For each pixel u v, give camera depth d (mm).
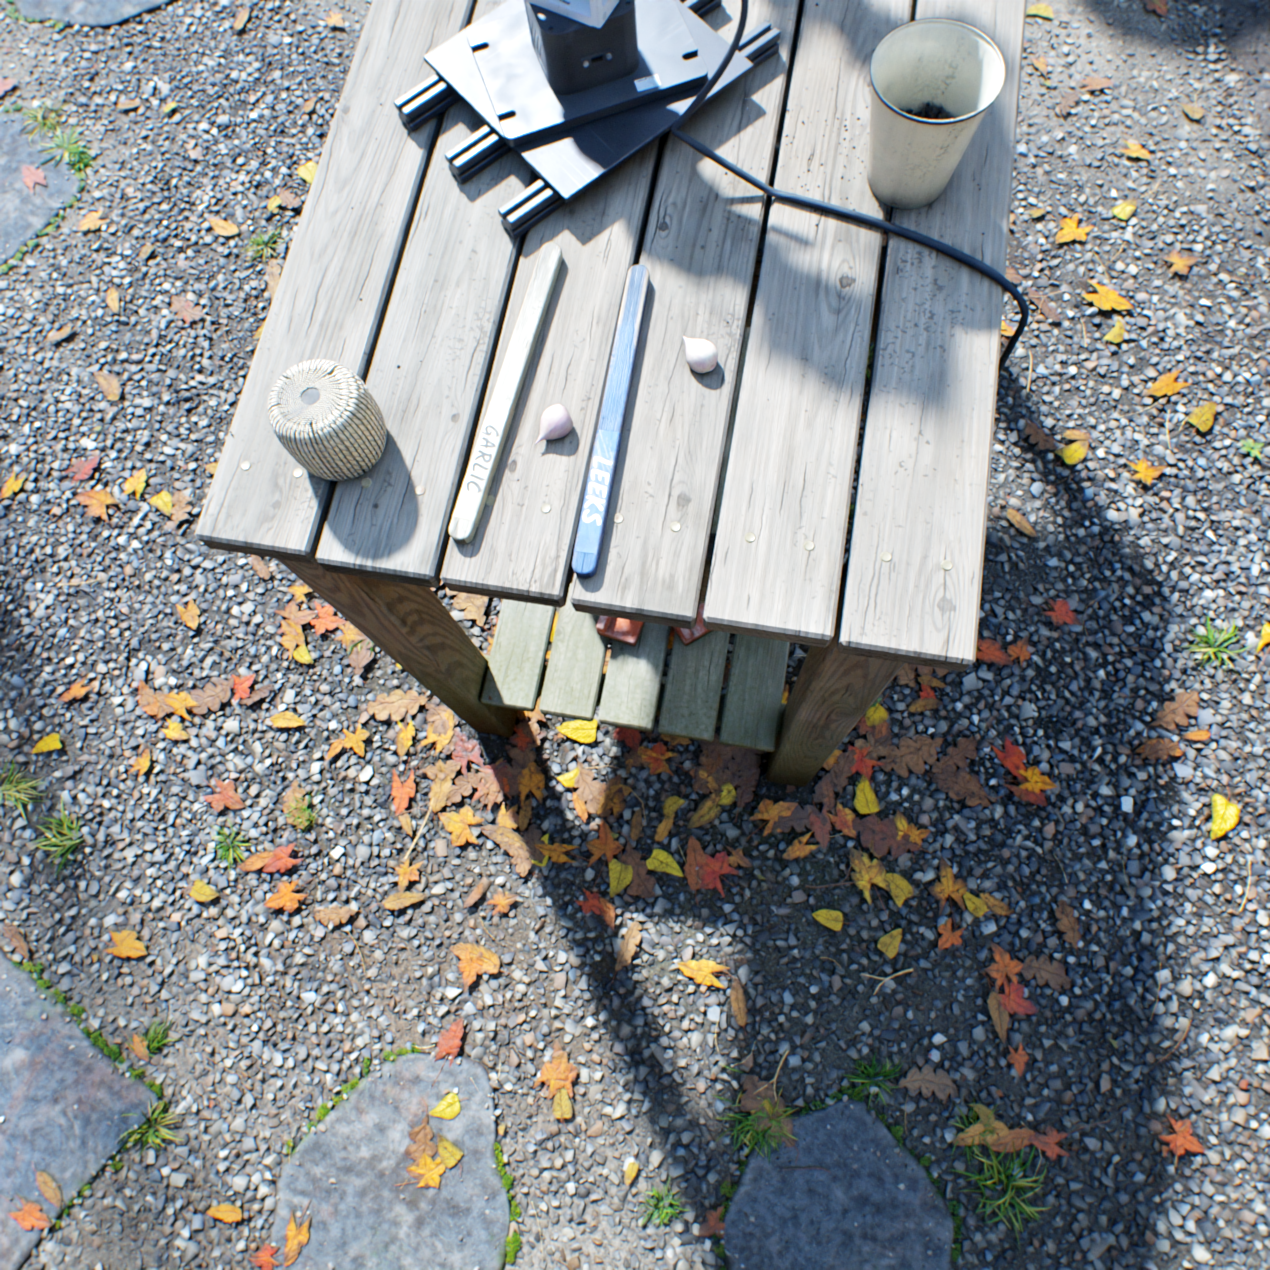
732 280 767
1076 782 1439
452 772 1488
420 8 875
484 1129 1338
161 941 1449
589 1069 1360
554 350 758
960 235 767
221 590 1611
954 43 710
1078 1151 1294
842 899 1408
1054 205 1743
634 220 790
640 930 1411
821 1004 1366
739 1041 1359
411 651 1035
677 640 1267
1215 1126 1290
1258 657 1474
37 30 2024
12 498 1691
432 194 811
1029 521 1565
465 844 1462
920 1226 1271
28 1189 1351
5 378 1772
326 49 1963
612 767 1486
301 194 1850
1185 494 1558
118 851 1495
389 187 816
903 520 697
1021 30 825
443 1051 1370
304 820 1483
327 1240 1308
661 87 785
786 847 1432
